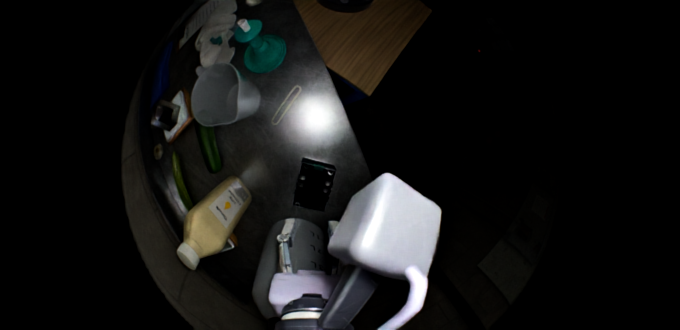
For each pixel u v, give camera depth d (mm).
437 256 865
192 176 311
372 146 1328
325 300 69
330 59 406
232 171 333
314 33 373
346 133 359
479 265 618
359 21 378
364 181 398
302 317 55
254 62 268
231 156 324
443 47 1172
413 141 1383
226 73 269
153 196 207
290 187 369
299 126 337
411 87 1246
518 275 234
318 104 332
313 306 62
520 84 885
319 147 357
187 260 110
